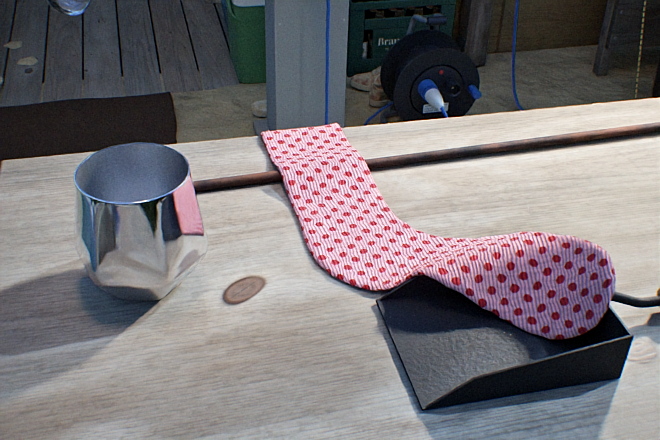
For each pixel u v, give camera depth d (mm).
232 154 731
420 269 571
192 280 592
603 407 507
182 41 3390
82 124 2811
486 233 647
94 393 504
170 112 2886
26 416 488
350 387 514
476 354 537
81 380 512
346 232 637
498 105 3027
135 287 542
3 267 597
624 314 576
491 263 571
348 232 637
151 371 520
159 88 3052
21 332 545
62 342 538
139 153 571
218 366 525
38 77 3095
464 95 2749
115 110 2893
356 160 705
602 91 3142
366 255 615
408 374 520
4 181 687
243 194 681
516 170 723
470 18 3145
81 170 545
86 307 566
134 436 479
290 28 2439
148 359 528
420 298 579
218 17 3654
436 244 623
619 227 659
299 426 488
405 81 2666
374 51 3127
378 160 713
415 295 581
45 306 565
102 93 3008
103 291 580
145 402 500
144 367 523
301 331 553
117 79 3101
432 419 495
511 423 495
